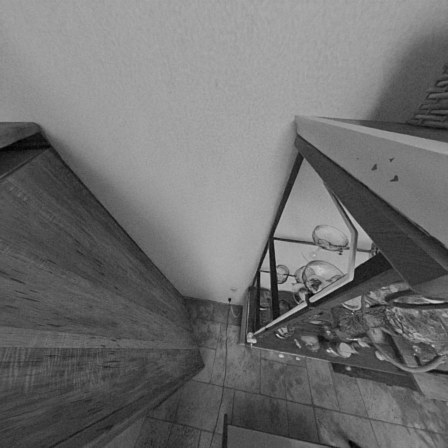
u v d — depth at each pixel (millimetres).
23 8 240
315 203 444
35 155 345
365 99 261
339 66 237
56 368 208
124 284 485
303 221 508
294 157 353
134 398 326
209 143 358
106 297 372
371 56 225
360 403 1124
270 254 481
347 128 109
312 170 370
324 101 271
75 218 380
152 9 222
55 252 282
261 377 1204
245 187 438
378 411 1099
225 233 628
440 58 217
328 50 227
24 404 165
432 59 219
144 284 653
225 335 1409
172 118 329
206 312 1554
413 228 71
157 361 490
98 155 429
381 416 1081
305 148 235
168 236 716
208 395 1115
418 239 67
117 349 336
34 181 302
